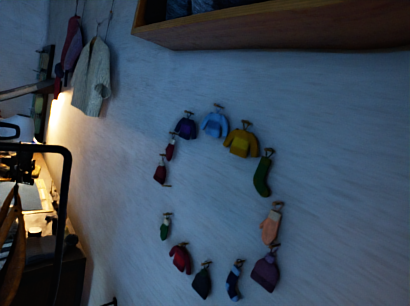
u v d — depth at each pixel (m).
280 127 0.497
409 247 0.336
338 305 0.394
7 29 2.962
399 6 0.269
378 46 0.363
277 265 0.484
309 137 0.451
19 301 1.095
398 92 0.350
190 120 0.691
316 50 0.447
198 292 0.620
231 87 0.605
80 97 1.370
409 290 0.340
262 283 0.480
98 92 1.120
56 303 1.204
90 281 1.327
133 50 1.047
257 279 0.490
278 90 0.505
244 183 0.558
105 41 1.338
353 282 0.380
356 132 0.390
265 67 0.532
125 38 1.124
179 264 0.685
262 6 0.351
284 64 0.498
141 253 0.897
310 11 0.307
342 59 0.411
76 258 1.200
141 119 0.954
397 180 0.345
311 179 0.444
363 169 0.379
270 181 0.508
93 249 1.299
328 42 0.397
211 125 0.617
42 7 3.085
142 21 0.694
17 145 0.654
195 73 0.715
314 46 0.436
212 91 0.656
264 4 0.349
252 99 0.554
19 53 3.063
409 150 0.337
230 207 0.586
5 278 0.721
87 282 1.367
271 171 0.507
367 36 0.337
